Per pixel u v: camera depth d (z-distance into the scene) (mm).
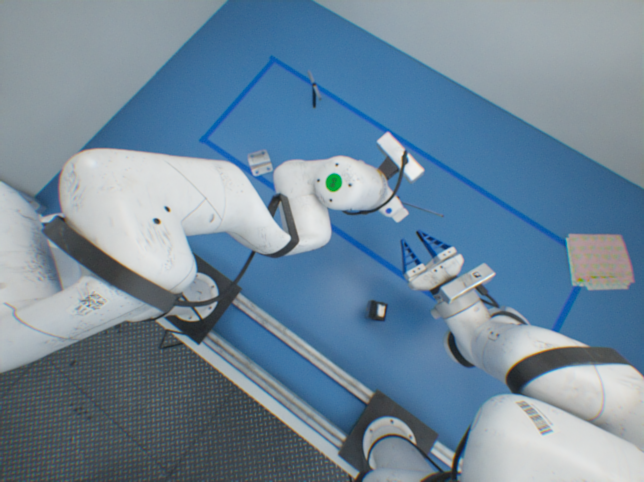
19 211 257
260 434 1579
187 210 287
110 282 216
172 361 1656
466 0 788
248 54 1020
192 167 298
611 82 747
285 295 841
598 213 900
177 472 1538
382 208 550
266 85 993
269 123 962
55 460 1546
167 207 262
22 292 230
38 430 1577
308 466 1547
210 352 809
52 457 1549
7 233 240
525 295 845
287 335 793
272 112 971
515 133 959
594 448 249
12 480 1525
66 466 1541
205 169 309
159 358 1659
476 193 912
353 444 727
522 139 954
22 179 843
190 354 1665
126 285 221
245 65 1010
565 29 716
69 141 891
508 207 903
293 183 441
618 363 326
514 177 925
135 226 233
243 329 820
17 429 1577
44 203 897
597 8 654
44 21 687
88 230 227
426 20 891
